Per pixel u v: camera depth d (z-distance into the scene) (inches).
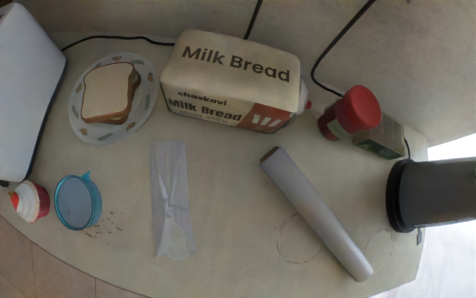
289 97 8.53
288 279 10.42
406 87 11.86
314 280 10.72
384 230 12.76
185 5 9.78
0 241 21.20
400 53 9.15
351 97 9.48
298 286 10.42
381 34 8.52
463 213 6.69
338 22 8.99
